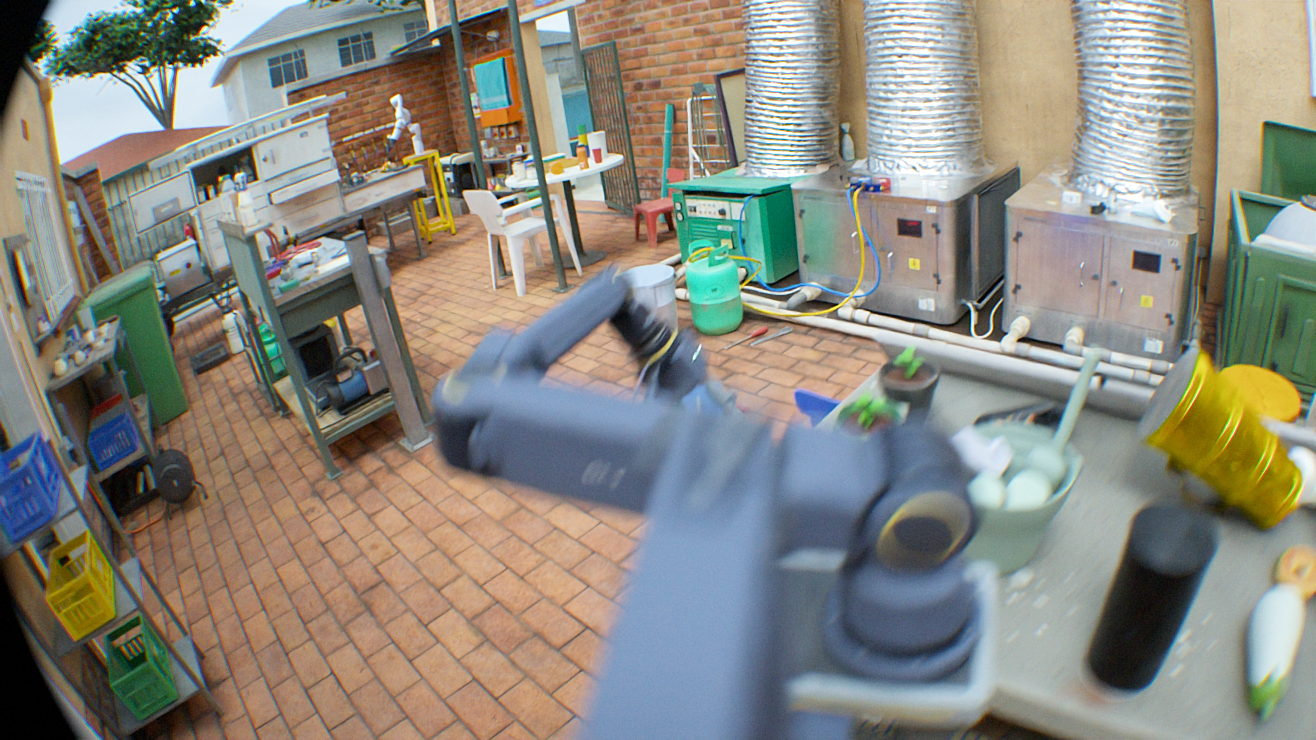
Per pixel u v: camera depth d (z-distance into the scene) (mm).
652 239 5103
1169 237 2283
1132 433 954
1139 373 2382
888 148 3514
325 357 3143
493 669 1664
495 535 2228
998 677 618
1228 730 440
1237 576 622
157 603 1856
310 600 1935
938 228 3026
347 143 7114
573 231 5002
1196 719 473
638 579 135
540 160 4149
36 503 1060
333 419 2753
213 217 4245
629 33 5552
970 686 428
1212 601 606
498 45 6875
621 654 117
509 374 505
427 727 1466
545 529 2237
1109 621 542
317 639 1762
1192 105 2425
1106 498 834
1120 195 2716
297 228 4874
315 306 2531
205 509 2485
